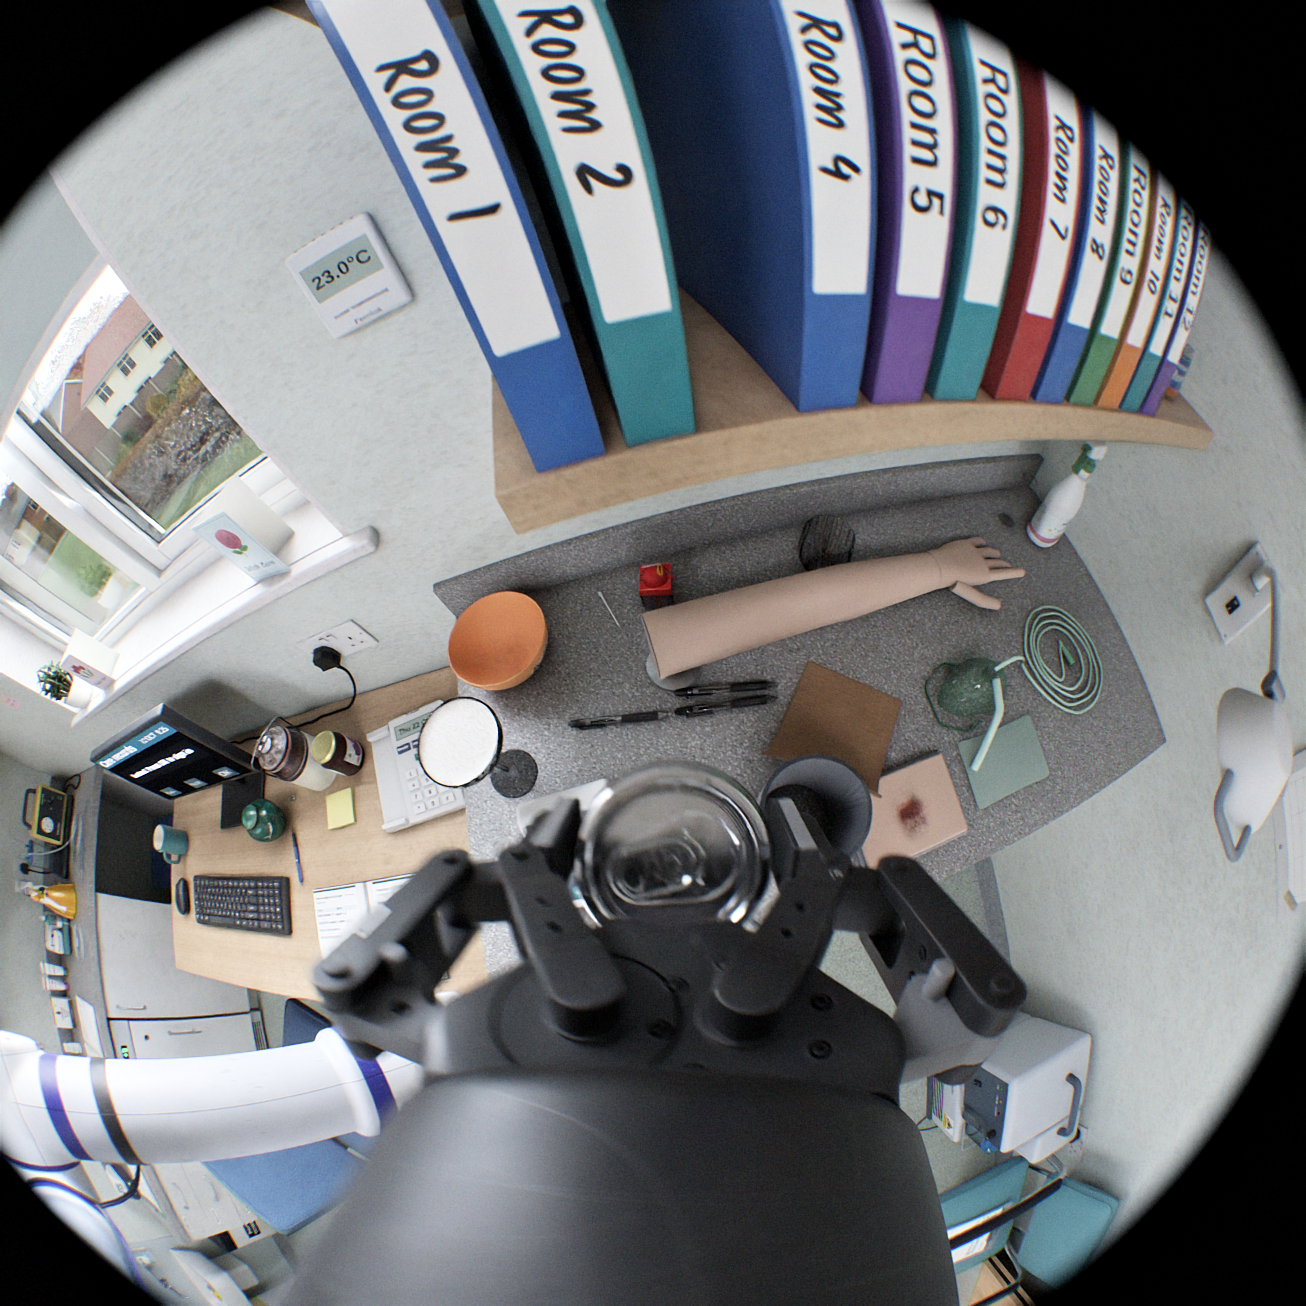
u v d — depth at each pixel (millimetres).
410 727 846
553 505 259
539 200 226
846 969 1107
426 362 387
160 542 627
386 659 881
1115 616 482
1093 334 124
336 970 67
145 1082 174
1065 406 187
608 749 622
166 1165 426
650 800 140
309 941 758
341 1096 325
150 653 653
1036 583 552
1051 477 552
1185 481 230
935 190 84
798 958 66
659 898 133
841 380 200
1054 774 444
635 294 154
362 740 918
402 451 482
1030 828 431
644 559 731
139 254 131
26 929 611
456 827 794
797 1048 53
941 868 454
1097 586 511
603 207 115
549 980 64
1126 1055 274
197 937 815
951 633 565
